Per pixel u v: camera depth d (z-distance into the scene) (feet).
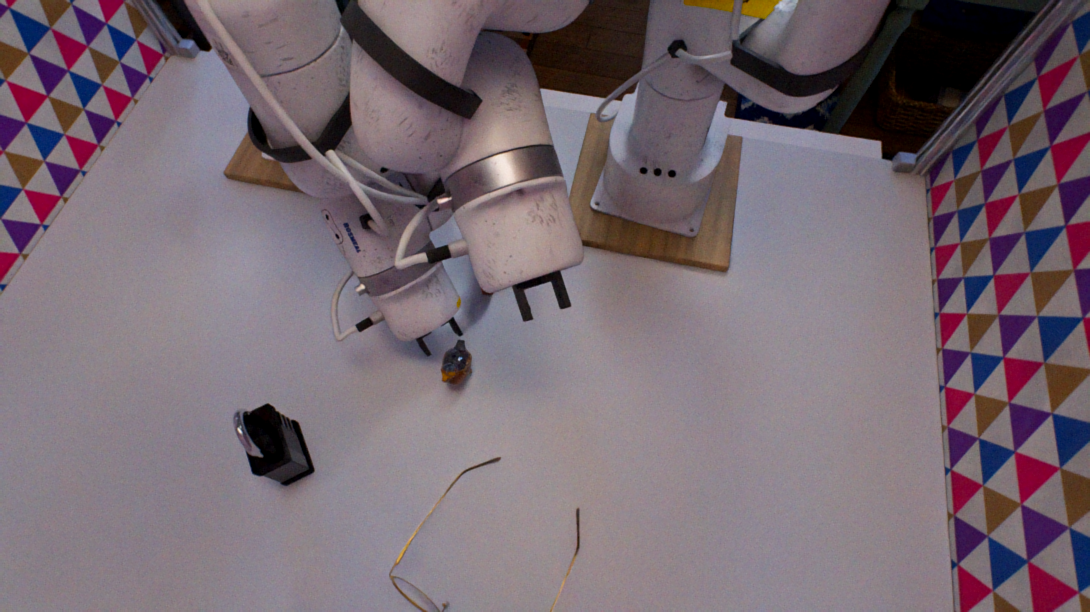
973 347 1.811
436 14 0.890
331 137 1.261
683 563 1.730
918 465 1.836
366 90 1.030
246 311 2.136
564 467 1.861
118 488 1.868
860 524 1.765
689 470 1.847
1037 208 1.653
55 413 1.983
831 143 2.422
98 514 1.834
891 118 4.902
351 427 1.936
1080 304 1.434
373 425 1.937
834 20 1.139
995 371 1.690
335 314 1.799
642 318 2.083
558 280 1.226
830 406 1.926
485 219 1.166
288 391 1.997
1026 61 1.809
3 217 2.150
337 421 1.946
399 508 1.819
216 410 1.973
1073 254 1.488
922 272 2.136
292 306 2.140
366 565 1.749
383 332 2.085
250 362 2.047
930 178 2.282
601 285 2.146
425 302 1.774
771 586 1.697
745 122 2.484
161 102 2.608
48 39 2.182
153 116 2.572
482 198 1.133
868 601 1.674
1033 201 1.675
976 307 1.836
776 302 2.098
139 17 2.540
